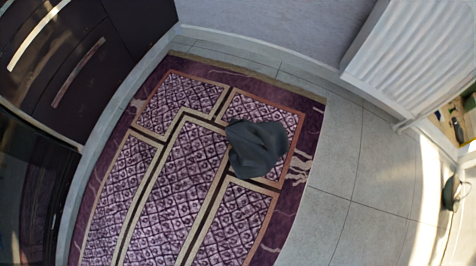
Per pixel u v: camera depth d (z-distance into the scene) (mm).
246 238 494
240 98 666
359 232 493
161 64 731
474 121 551
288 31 592
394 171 575
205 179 558
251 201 537
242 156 555
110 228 476
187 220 509
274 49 701
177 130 616
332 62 630
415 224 475
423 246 418
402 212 506
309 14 482
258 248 482
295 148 601
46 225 276
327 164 587
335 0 383
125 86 651
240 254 475
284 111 651
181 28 757
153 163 571
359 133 634
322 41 563
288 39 629
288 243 492
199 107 650
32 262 153
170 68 720
